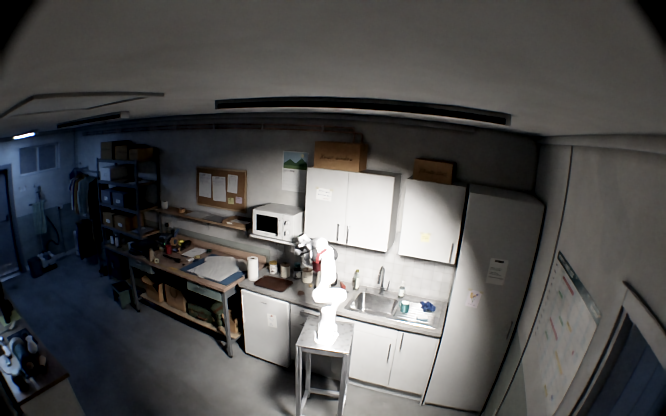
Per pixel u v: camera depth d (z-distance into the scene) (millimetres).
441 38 416
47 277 4460
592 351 971
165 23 357
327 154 3021
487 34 355
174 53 544
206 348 3621
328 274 2463
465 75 652
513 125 1808
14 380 1241
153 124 4193
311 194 3155
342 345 2431
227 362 3435
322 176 3072
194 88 1147
